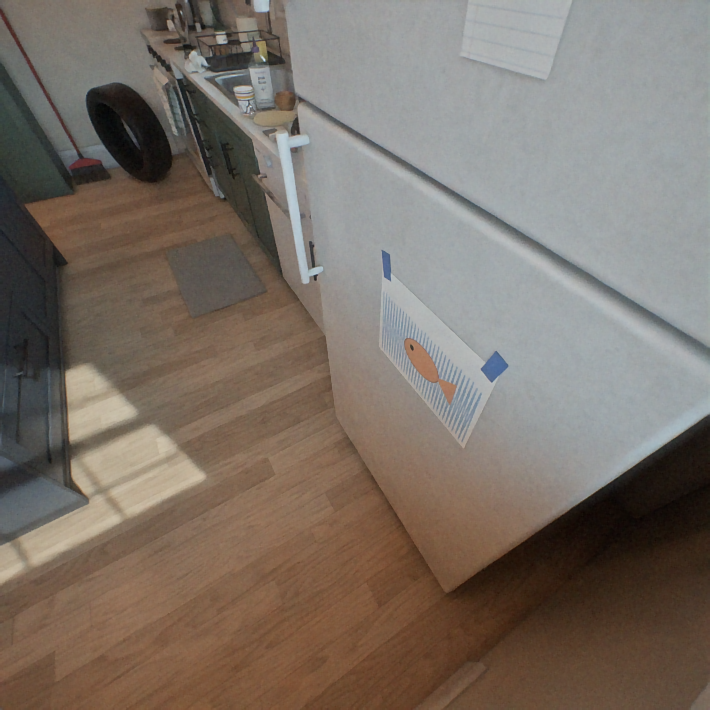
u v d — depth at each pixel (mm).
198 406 1629
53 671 1045
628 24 217
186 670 1044
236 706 995
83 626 1112
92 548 1254
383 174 506
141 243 2496
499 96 308
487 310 429
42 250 2039
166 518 1317
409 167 472
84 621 1121
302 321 1981
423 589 1168
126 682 1028
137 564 1221
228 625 1111
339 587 1174
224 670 1043
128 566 1217
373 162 516
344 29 453
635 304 296
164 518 1317
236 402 1641
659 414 296
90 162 3026
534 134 294
